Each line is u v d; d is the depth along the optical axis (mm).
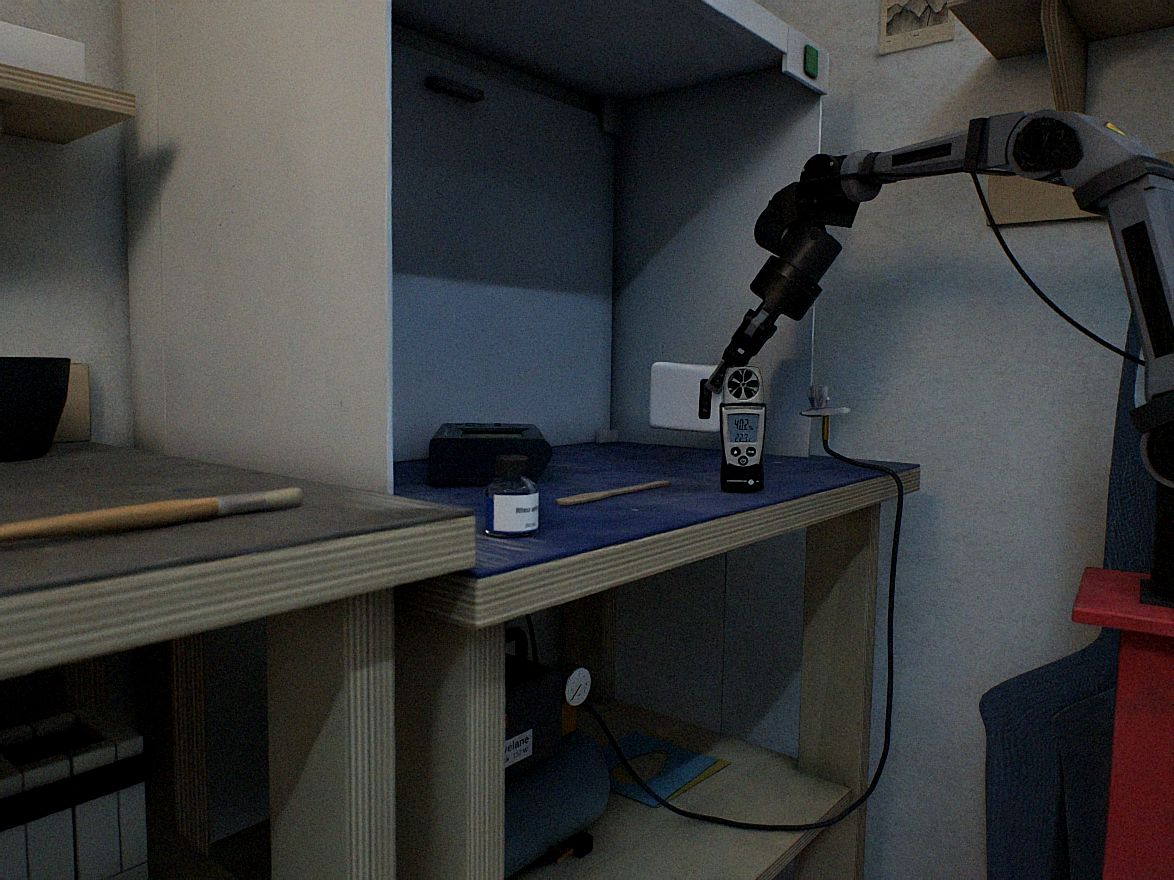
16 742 650
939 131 1197
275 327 719
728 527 747
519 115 1187
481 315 1156
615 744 1036
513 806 882
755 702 1437
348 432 660
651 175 1324
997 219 1141
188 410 827
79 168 873
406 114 1039
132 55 862
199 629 385
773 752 1254
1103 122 726
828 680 1162
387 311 623
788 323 1191
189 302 813
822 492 898
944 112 1191
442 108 1081
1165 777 655
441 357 1107
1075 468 1112
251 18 716
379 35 610
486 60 1159
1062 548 1127
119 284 911
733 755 1243
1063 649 1133
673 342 1315
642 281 1346
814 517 882
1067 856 1078
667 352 1323
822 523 1155
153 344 867
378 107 615
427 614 550
